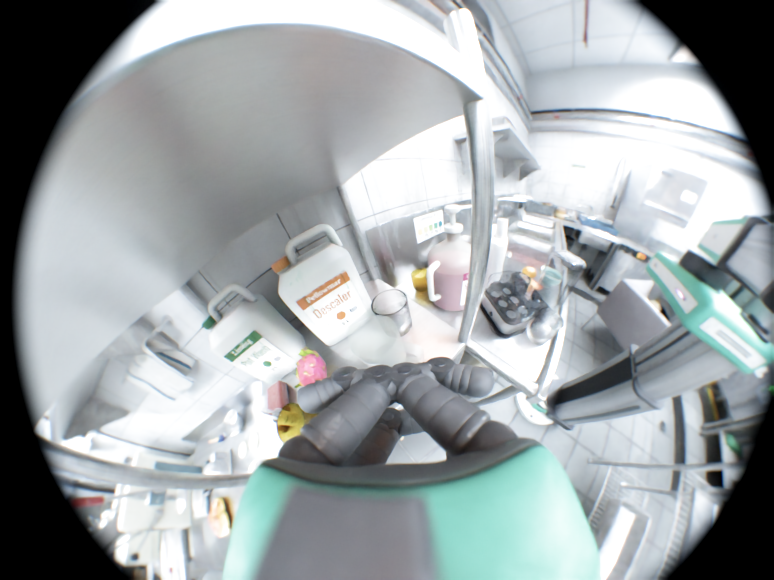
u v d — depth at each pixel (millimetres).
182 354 155
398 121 72
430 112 60
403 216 504
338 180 249
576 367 639
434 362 71
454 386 58
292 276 230
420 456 641
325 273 263
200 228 65
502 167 793
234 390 333
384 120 67
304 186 182
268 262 311
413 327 355
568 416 354
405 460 636
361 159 160
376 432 59
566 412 373
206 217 61
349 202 356
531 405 621
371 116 58
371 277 557
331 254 261
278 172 88
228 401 300
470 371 58
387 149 143
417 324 359
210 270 195
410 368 67
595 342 654
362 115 54
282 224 292
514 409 683
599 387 238
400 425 66
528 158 558
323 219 361
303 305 260
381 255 534
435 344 305
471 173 92
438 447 665
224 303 252
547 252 726
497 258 414
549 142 707
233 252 228
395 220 492
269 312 274
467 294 201
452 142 438
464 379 56
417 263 677
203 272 181
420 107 53
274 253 313
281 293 228
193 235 62
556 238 719
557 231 817
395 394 60
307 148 74
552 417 453
